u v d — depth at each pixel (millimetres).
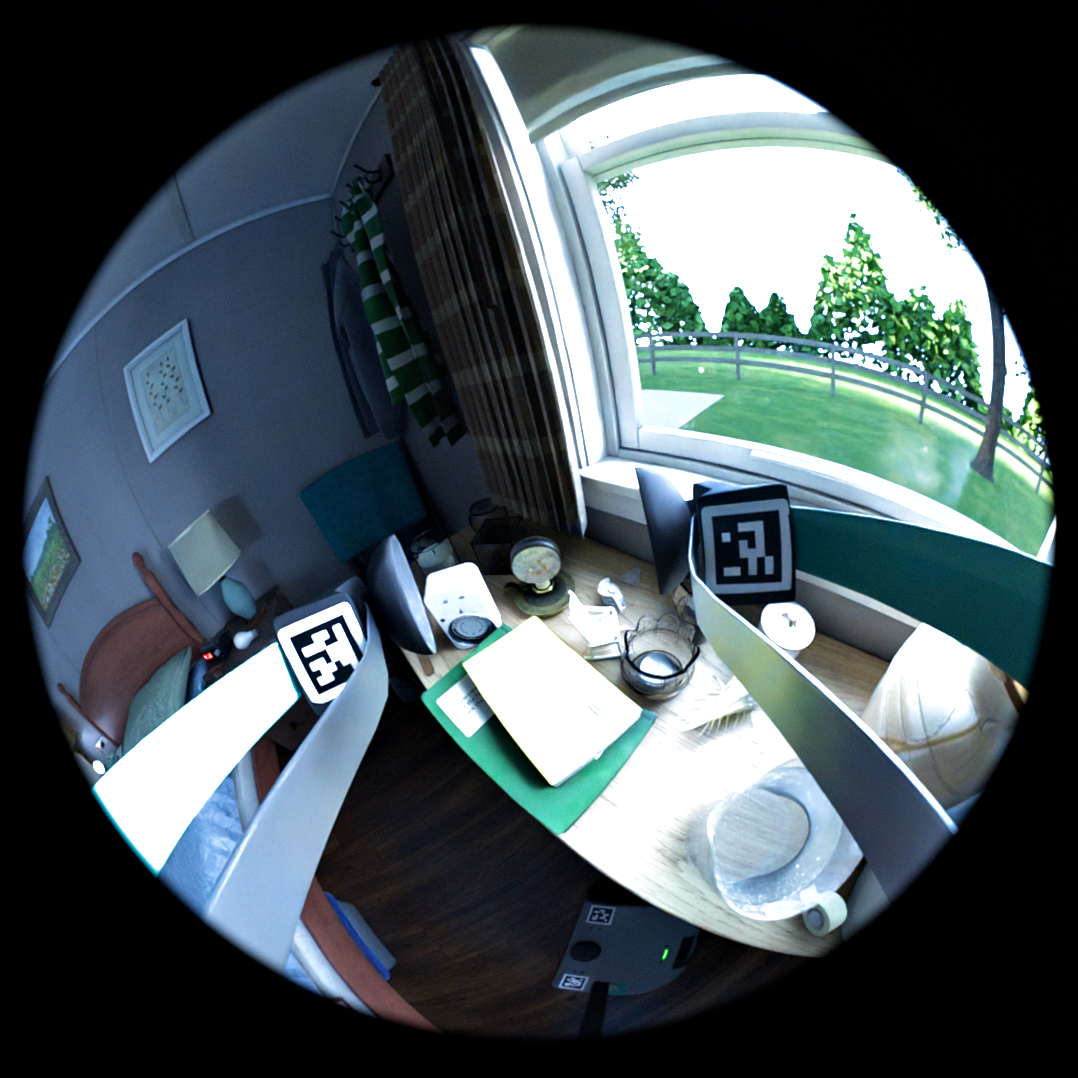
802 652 262
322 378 839
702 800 178
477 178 179
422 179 190
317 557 1040
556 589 460
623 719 234
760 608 340
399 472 1077
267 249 409
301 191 304
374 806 663
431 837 577
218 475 651
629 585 447
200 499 611
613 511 477
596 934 206
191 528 478
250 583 834
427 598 345
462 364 417
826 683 214
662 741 247
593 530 564
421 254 309
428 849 536
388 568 70
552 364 325
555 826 175
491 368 376
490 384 389
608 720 237
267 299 536
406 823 617
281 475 848
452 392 657
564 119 100
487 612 377
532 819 625
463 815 652
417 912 309
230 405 610
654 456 435
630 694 304
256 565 844
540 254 283
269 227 348
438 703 307
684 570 73
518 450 435
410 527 1188
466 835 588
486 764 238
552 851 523
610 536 536
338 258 520
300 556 983
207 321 390
